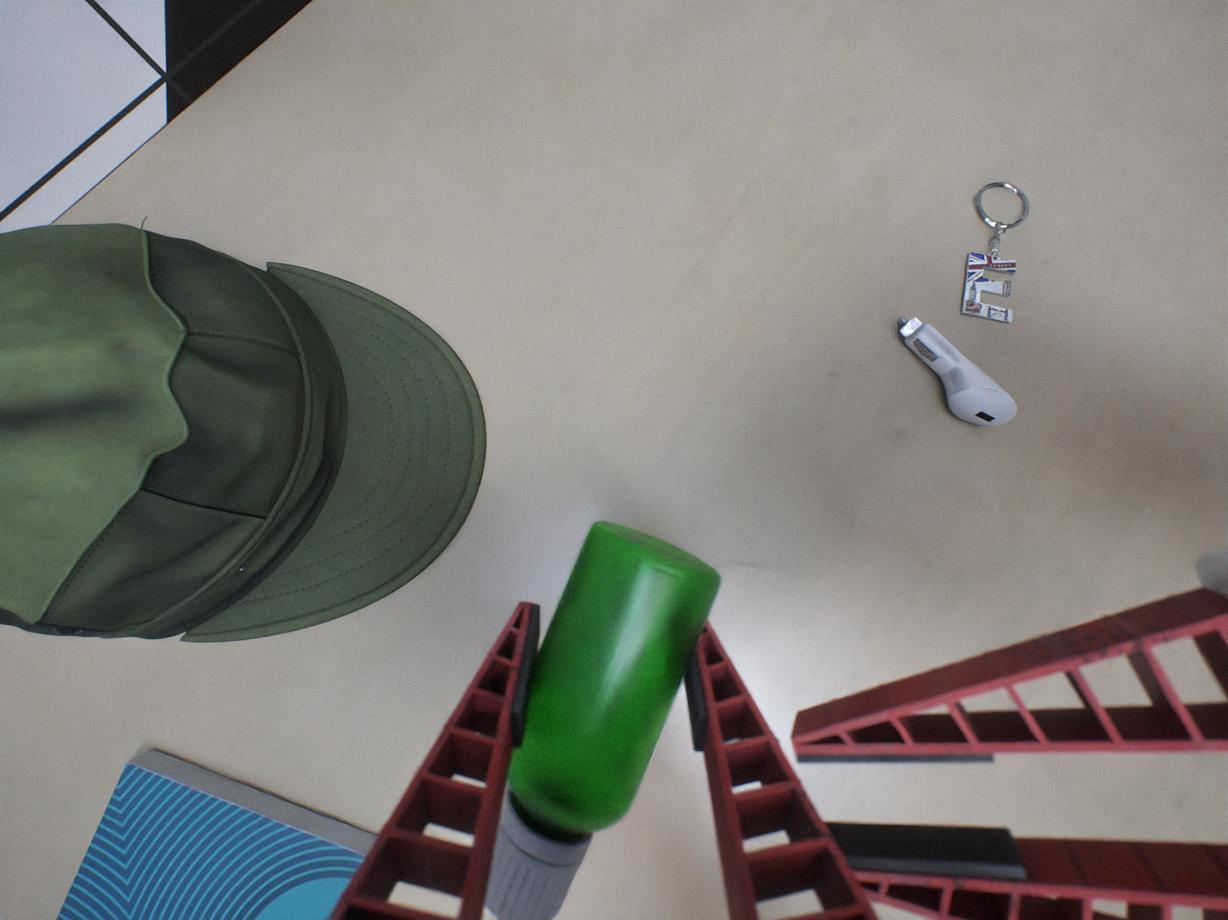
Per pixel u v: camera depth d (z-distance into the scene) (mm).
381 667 282
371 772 273
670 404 306
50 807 272
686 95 343
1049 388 305
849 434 302
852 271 320
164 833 255
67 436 195
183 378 215
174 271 251
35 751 277
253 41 350
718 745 105
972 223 324
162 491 209
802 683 278
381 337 306
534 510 296
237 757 275
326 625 286
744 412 305
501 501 297
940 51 347
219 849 254
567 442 303
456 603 288
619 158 335
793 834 99
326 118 343
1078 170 330
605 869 264
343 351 303
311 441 268
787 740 273
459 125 341
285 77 349
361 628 286
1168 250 319
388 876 90
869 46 348
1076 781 268
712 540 292
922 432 301
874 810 267
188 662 284
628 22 354
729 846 91
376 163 337
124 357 204
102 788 273
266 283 288
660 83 345
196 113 345
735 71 346
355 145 339
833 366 309
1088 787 268
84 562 209
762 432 302
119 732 278
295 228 329
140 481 201
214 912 249
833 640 282
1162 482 295
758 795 96
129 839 255
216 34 332
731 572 289
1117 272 317
